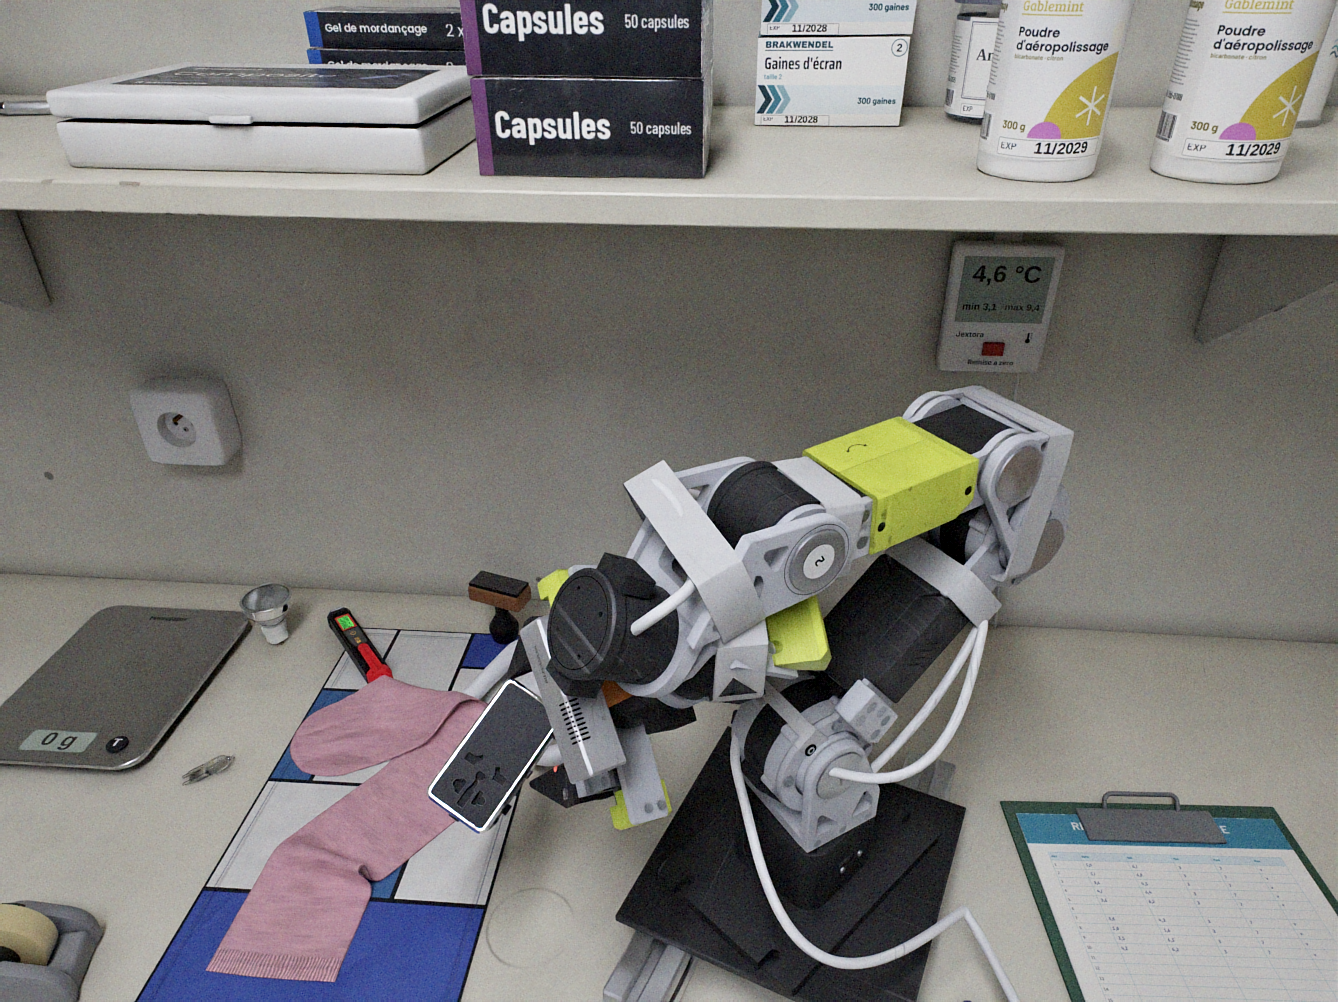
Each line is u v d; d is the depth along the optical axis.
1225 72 0.479
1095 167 0.544
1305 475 0.884
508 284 0.859
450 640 0.981
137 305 0.905
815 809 0.600
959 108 0.669
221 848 0.763
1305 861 0.745
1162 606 0.975
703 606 0.473
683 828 0.720
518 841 0.766
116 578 1.089
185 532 1.044
